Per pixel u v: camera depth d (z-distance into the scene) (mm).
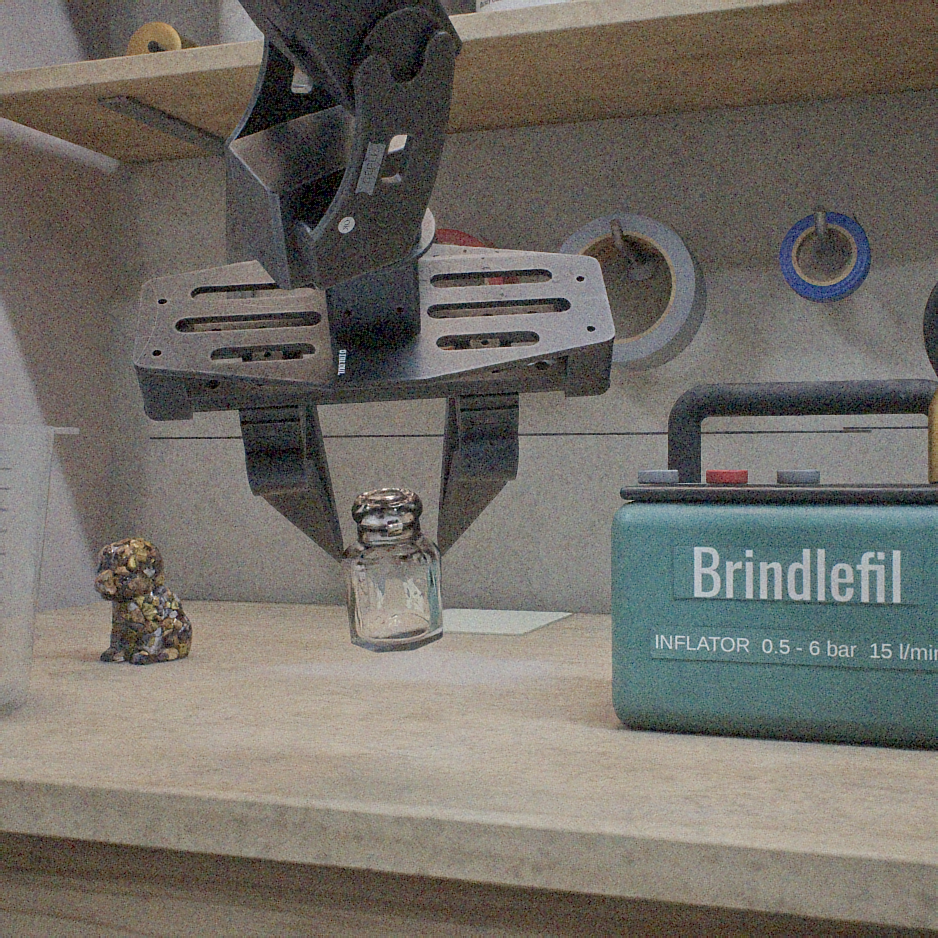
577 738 562
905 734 536
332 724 594
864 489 544
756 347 997
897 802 454
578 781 486
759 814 439
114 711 628
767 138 993
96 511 1165
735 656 556
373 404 1101
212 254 1152
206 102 978
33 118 1021
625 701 573
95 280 1165
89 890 516
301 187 356
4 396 1052
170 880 504
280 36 330
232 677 727
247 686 697
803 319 985
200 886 500
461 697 662
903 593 534
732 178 1002
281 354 432
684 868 413
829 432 979
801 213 985
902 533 534
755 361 997
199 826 471
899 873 392
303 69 338
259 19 340
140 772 503
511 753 533
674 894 414
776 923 429
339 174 360
